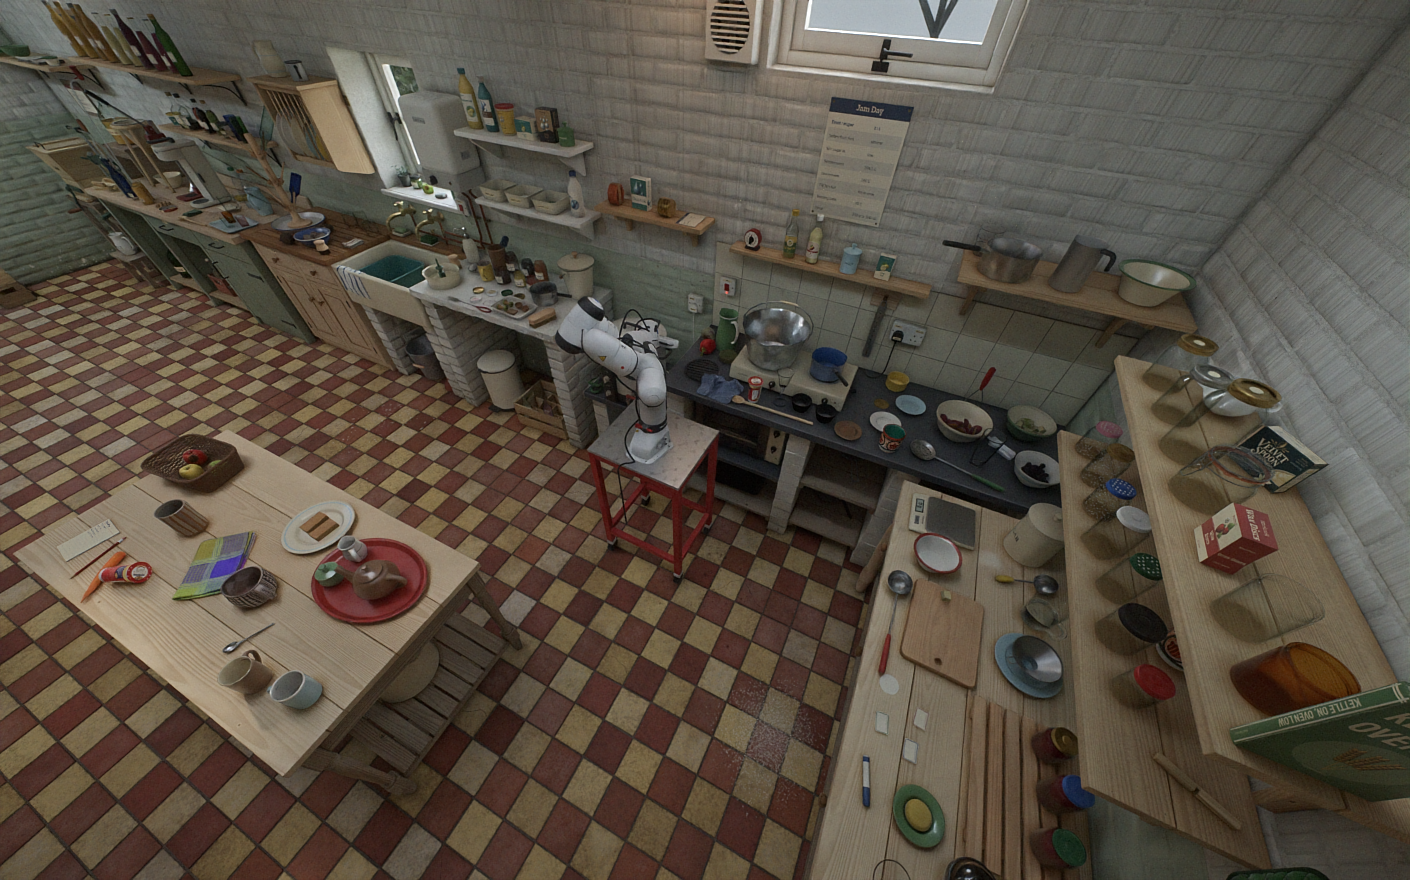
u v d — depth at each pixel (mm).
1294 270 1174
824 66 1739
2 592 2332
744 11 1616
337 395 3413
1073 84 1415
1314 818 741
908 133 1668
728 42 1722
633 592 2426
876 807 1170
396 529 1731
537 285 2642
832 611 2386
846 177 1841
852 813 1160
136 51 2900
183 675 1370
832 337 2320
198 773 1851
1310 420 988
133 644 1425
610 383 2558
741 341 2495
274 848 1706
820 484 2330
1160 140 1413
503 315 2530
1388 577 759
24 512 2653
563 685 2110
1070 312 1813
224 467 1853
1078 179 1550
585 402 2928
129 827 1734
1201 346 1088
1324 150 1225
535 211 2417
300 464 2952
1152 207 1518
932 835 1121
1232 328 1315
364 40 2393
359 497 2791
